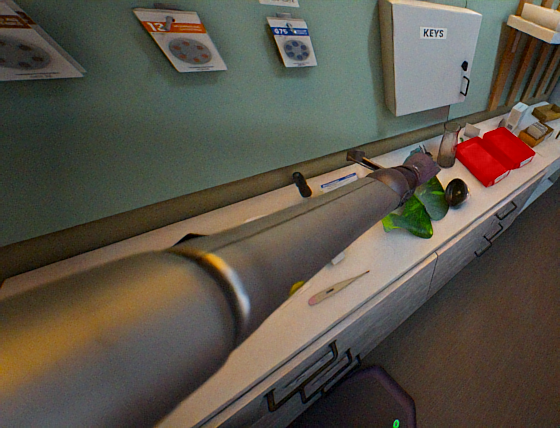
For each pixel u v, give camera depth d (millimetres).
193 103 409
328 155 698
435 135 1021
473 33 667
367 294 505
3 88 284
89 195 392
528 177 957
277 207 606
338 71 544
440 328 1153
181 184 472
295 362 421
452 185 774
